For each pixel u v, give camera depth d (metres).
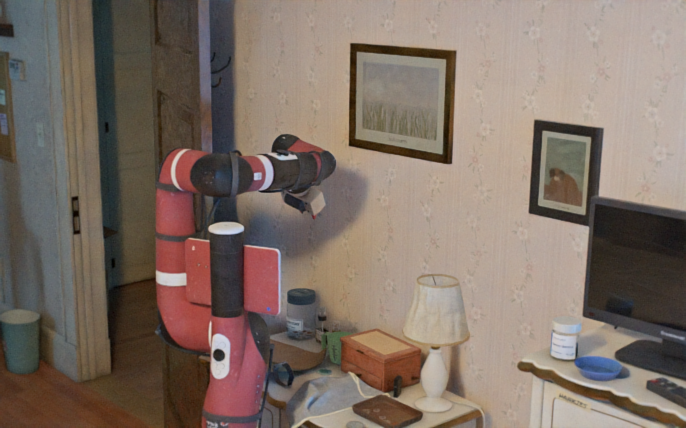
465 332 2.651
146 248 6.418
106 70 5.968
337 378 2.886
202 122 3.039
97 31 5.877
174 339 2.458
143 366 5.029
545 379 2.095
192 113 3.193
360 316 3.182
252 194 3.519
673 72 2.234
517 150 2.601
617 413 1.986
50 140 4.662
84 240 4.665
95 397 4.647
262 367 2.383
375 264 3.089
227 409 2.349
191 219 2.443
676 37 2.215
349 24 3.005
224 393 2.345
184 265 2.432
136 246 6.363
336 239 3.211
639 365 2.082
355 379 2.881
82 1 4.440
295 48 3.213
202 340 2.418
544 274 2.599
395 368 2.819
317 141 3.204
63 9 4.386
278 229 3.436
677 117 2.244
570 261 2.530
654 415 1.898
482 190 2.713
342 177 3.140
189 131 3.220
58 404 4.564
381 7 2.891
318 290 3.323
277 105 3.331
